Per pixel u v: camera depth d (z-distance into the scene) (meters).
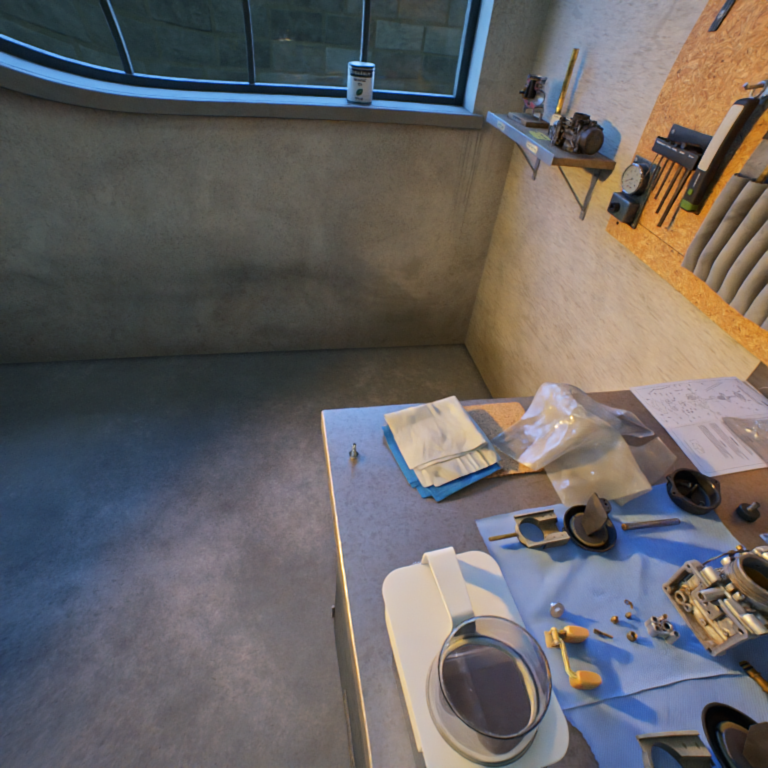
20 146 1.561
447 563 0.364
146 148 1.622
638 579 0.597
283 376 2.171
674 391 0.898
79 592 1.364
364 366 2.284
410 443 0.717
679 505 0.685
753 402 0.895
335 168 1.804
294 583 1.459
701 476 0.712
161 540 1.516
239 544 1.537
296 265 2.033
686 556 0.630
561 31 1.523
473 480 0.683
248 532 1.572
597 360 1.460
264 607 1.394
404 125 1.751
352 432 0.740
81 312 1.969
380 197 1.912
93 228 1.759
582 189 1.477
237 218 1.853
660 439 0.799
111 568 1.426
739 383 0.943
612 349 1.390
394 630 0.349
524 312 1.879
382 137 1.764
